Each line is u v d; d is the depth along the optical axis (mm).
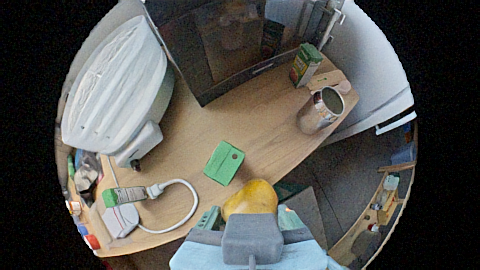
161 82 232
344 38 247
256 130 290
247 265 50
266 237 54
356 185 1050
